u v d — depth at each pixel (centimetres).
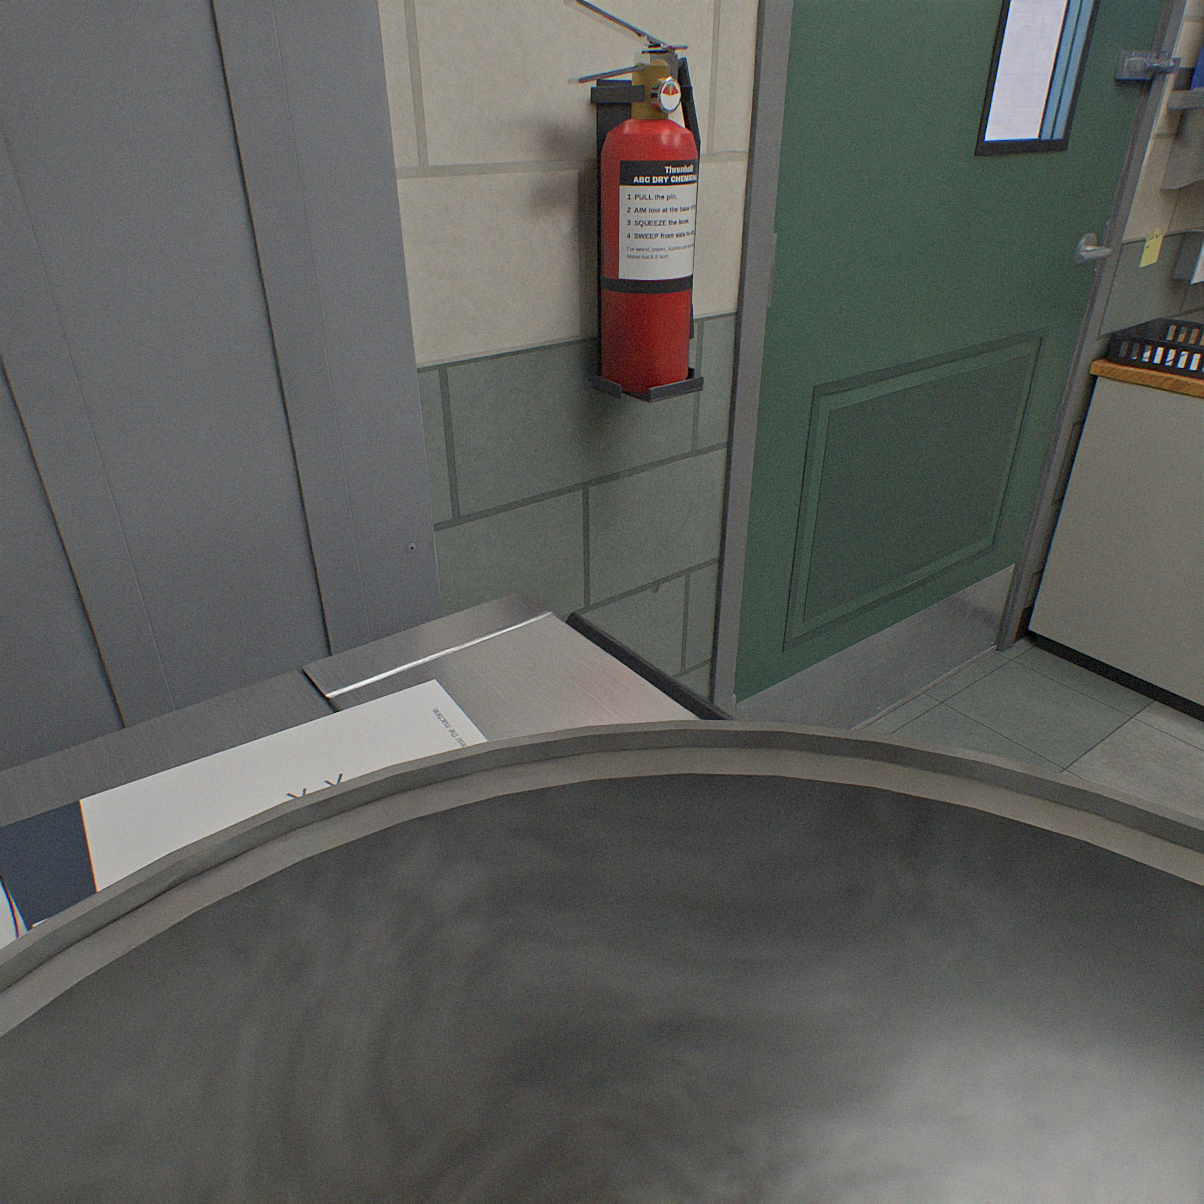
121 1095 10.5
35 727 51.6
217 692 57.8
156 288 46.5
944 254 150.3
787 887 13.5
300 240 49.8
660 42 93.2
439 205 93.7
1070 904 12.0
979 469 186.4
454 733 43.9
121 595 51.4
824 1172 16.0
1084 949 12.1
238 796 39.9
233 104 45.2
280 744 43.2
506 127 94.8
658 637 144.1
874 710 200.8
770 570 155.6
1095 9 148.4
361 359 54.8
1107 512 205.3
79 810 39.2
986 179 149.2
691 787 12.9
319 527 57.4
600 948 14.1
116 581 51.0
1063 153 160.0
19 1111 9.5
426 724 44.5
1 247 41.8
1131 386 193.0
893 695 203.6
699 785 12.9
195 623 55.0
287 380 52.4
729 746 12.9
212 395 50.3
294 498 55.7
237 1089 11.8
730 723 12.8
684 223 99.2
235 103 45.2
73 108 41.5
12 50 39.4
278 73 45.9
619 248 100.0
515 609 55.7
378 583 62.0
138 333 46.8
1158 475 194.0
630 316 103.0
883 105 127.7
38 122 41.0
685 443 130.2
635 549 132.6
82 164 42.6
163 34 42.5
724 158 114.1
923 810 12.4
